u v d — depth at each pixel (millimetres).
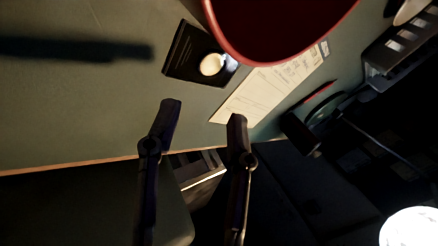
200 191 444
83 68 123
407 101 780
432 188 444
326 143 1010
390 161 840
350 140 928
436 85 738
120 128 186
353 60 373
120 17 111
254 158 98
